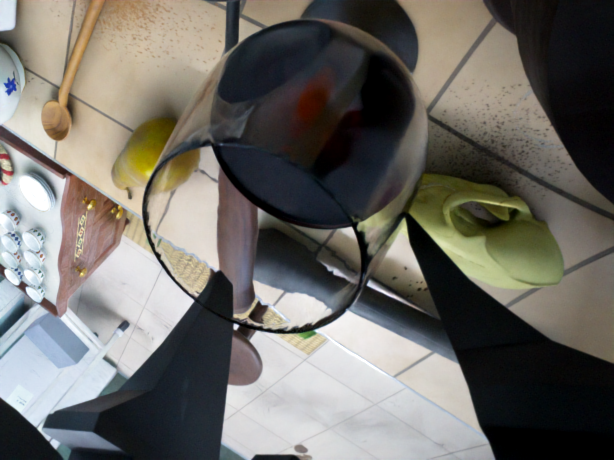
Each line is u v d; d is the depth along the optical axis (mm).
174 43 345
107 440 109
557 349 63
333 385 1512
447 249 242
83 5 374
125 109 411
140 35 359
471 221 250
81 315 2326
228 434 2172
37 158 966
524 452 54
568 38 74
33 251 1187
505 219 230
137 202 469
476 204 270
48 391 2039
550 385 53
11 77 421
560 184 234
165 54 355
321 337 1413
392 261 332
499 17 192
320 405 1617
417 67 252
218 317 155
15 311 2649
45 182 1014
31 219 1174
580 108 77
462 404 361
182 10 326
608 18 68
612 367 54
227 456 2206
